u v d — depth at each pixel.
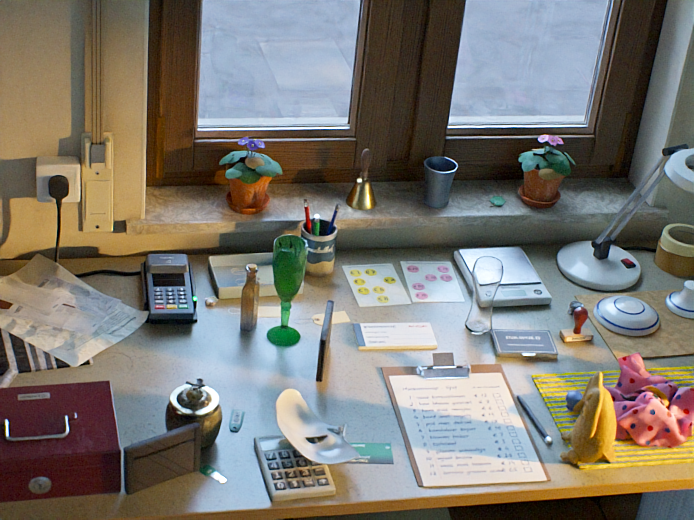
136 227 2.726
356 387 2.459
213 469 2.234
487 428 2.386
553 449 2.359
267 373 2.470
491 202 2.918
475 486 2.260
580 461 2.328
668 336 2.680
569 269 2.833
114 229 2.740
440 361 2.517
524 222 2.906
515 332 2.627
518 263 2.819
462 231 2.910
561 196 2.977
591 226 2.970
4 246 2.711
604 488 2.297
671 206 2.984
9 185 2.641
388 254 2.853
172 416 2.237
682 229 2.924
